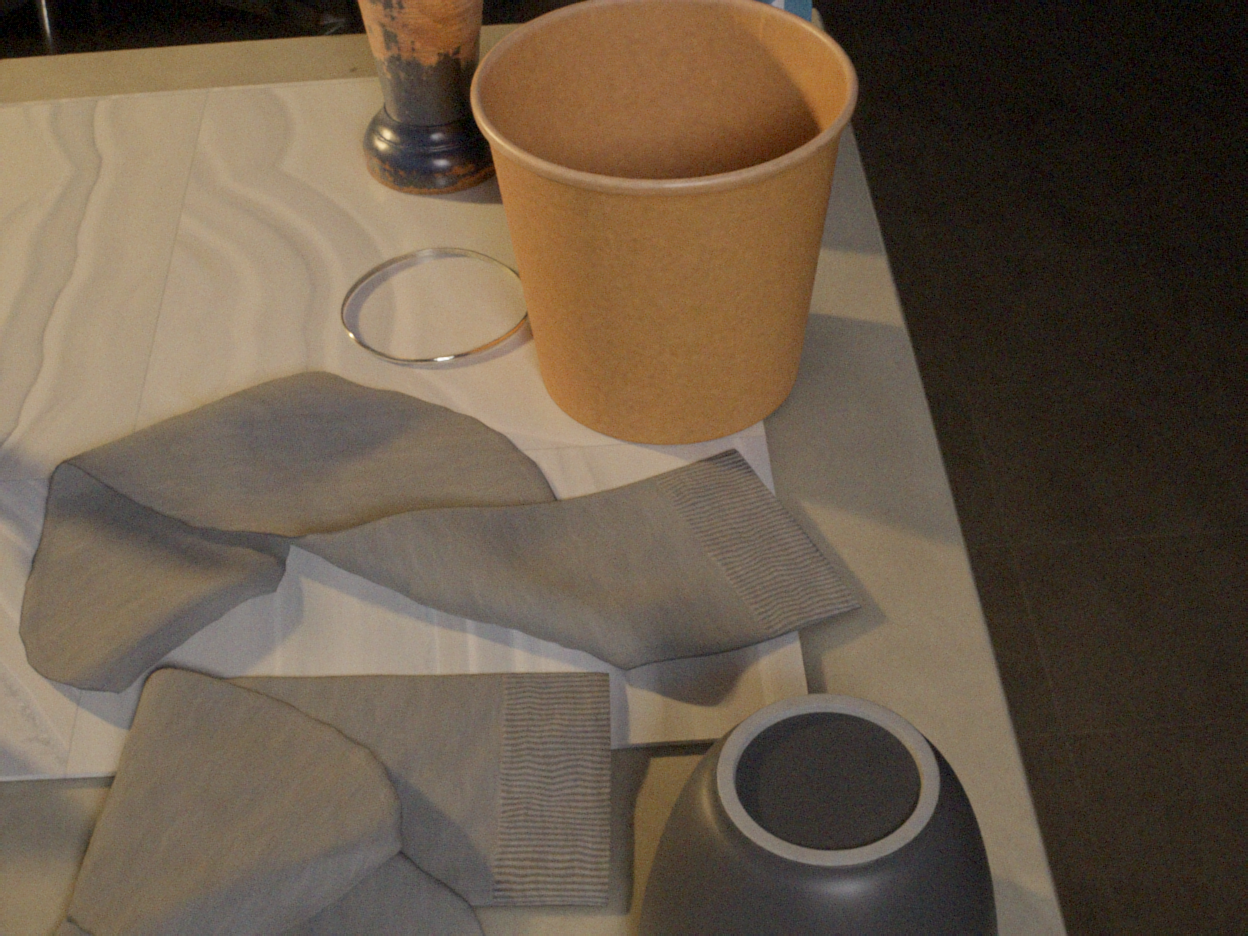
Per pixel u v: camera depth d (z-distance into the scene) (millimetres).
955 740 544
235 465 625
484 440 641
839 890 429
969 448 1868
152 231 746
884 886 430
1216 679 1632
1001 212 2168
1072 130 2294
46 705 562
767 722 461
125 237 744
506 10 2562
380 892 506
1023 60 2421
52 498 624
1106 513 1792
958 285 2066
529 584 574
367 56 847
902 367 670
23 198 768
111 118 812
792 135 648
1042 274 2077
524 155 571
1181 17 2497
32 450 649
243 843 500
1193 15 2501
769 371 632
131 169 781
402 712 553
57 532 615
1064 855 1501
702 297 593
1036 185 2207
